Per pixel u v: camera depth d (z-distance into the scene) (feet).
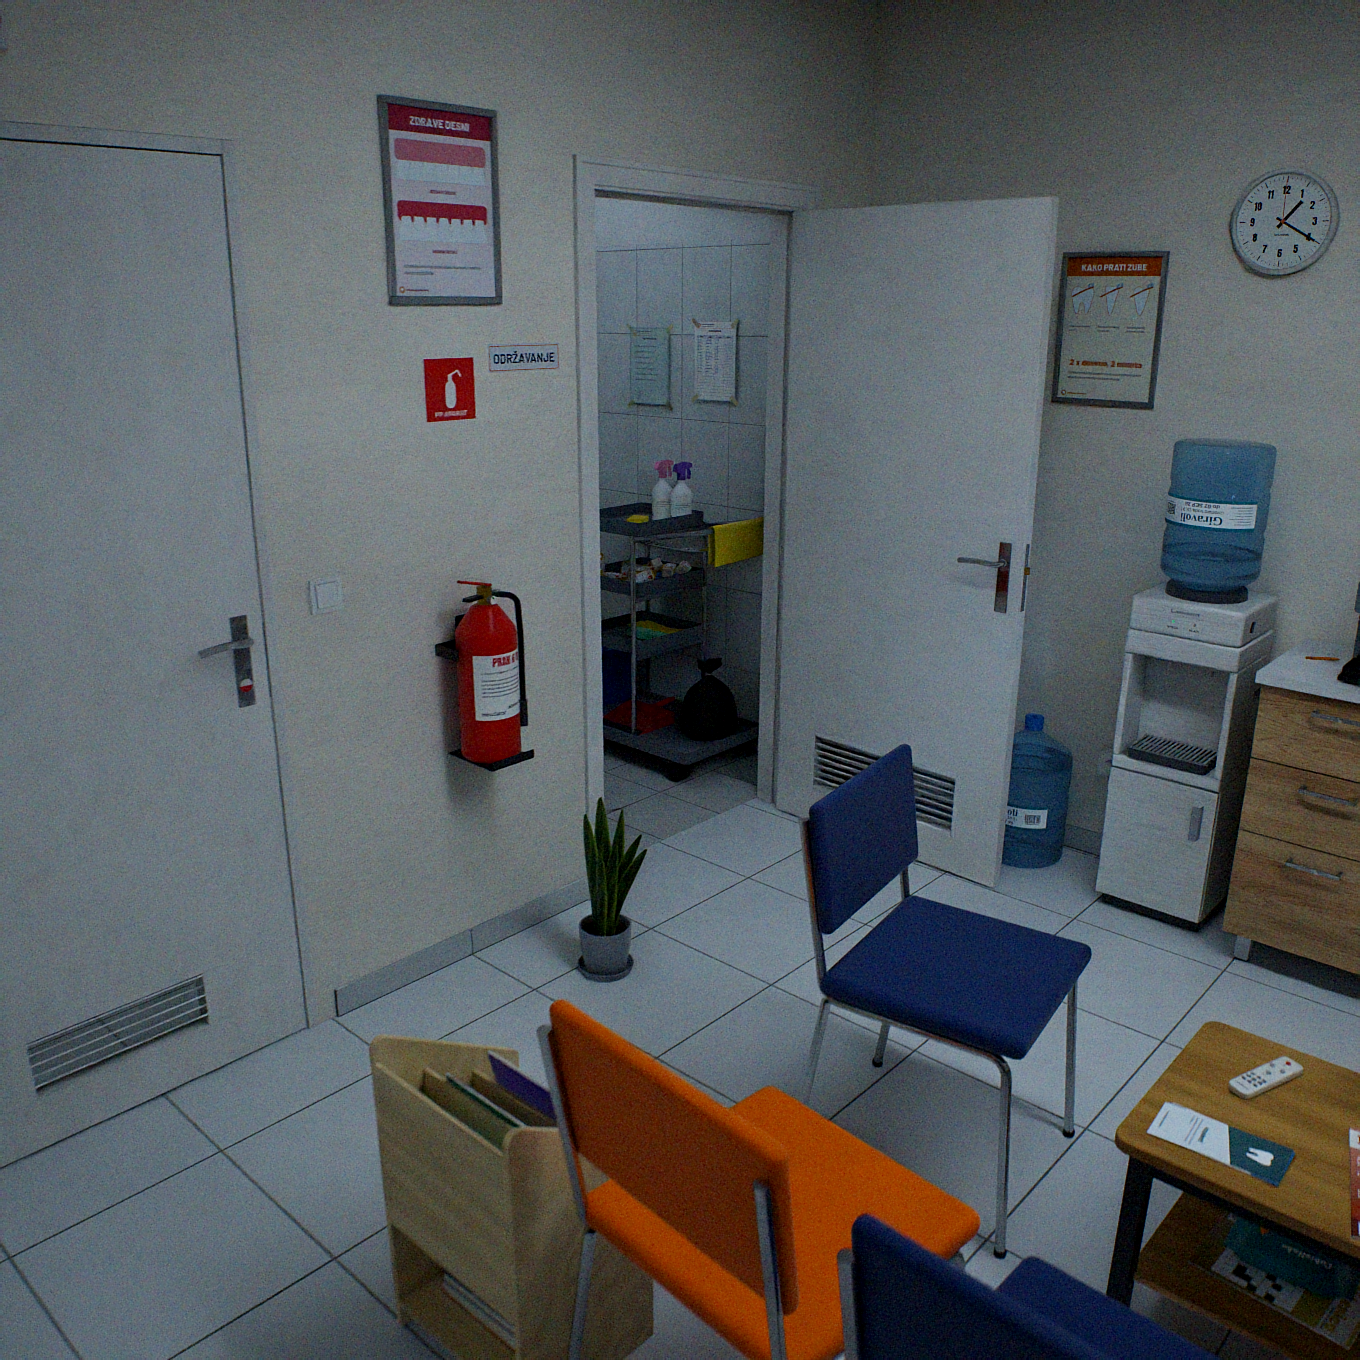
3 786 7.518
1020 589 11.217
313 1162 8.169
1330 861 9.877
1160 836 11.196
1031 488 10.958
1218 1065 6.853
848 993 7.535
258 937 9.191
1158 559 11.789
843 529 12.538
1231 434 11.043
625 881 10.286
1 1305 6.851
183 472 7.998
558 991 10.322
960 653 11.841
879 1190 5.736
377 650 9.485
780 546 13.403
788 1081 9.111
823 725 13.311
